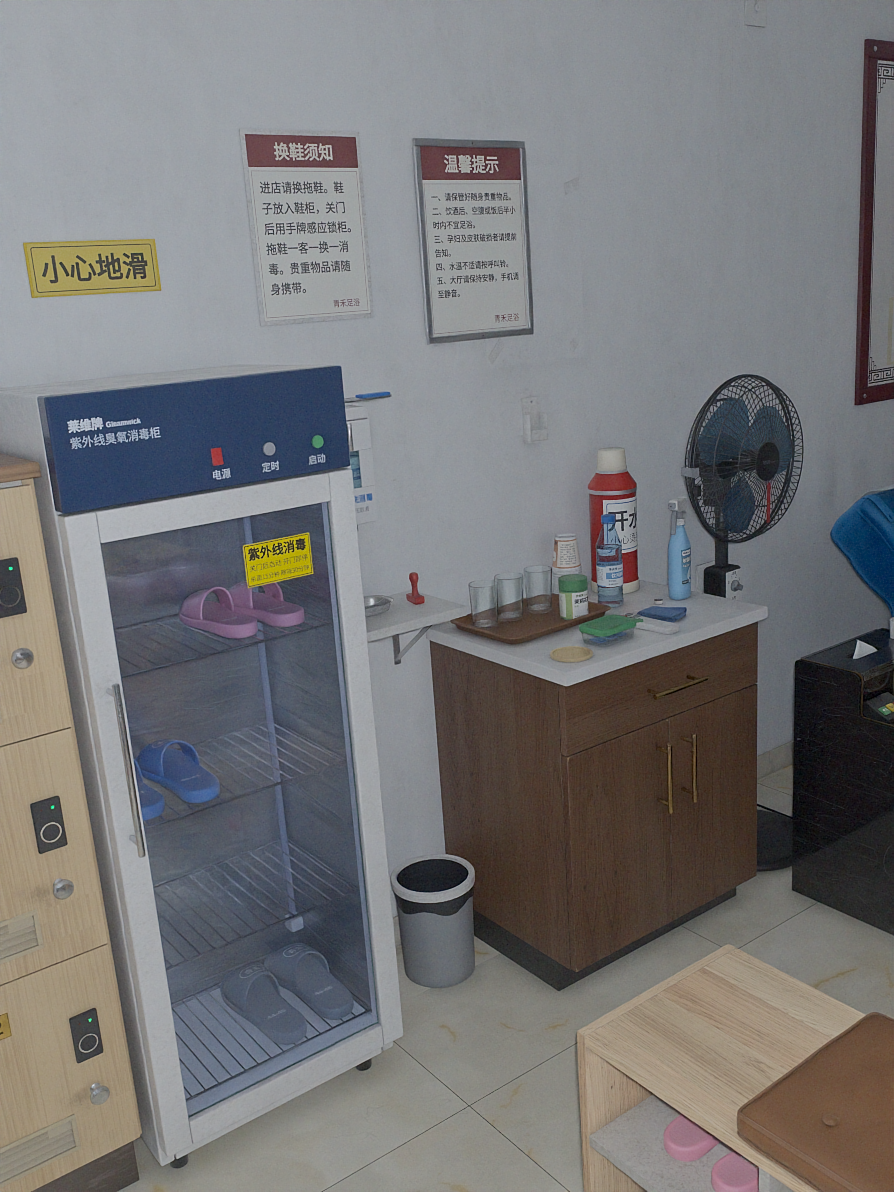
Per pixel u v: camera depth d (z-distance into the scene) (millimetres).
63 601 1812
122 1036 1985
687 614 2656
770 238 3204
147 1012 1949
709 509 3250
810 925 2784
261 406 1883
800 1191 1437
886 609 3894
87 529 1739
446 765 2774
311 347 2395
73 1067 1939
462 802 2751
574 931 2494
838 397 3523
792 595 3559
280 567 1966
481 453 2718
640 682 2480
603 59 2731
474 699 2614
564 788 2413
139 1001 1954
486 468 2735
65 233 2056
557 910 2526
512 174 2621
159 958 1945
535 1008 2539
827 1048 1620
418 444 2603
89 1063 1955
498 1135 2164
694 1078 1638
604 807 2481
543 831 2505
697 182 2993
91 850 1889
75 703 1881
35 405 1712
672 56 2862
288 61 2253
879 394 3622
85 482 1729
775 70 3097
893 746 2604
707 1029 1743
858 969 2596
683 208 2979
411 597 2539
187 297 2214
